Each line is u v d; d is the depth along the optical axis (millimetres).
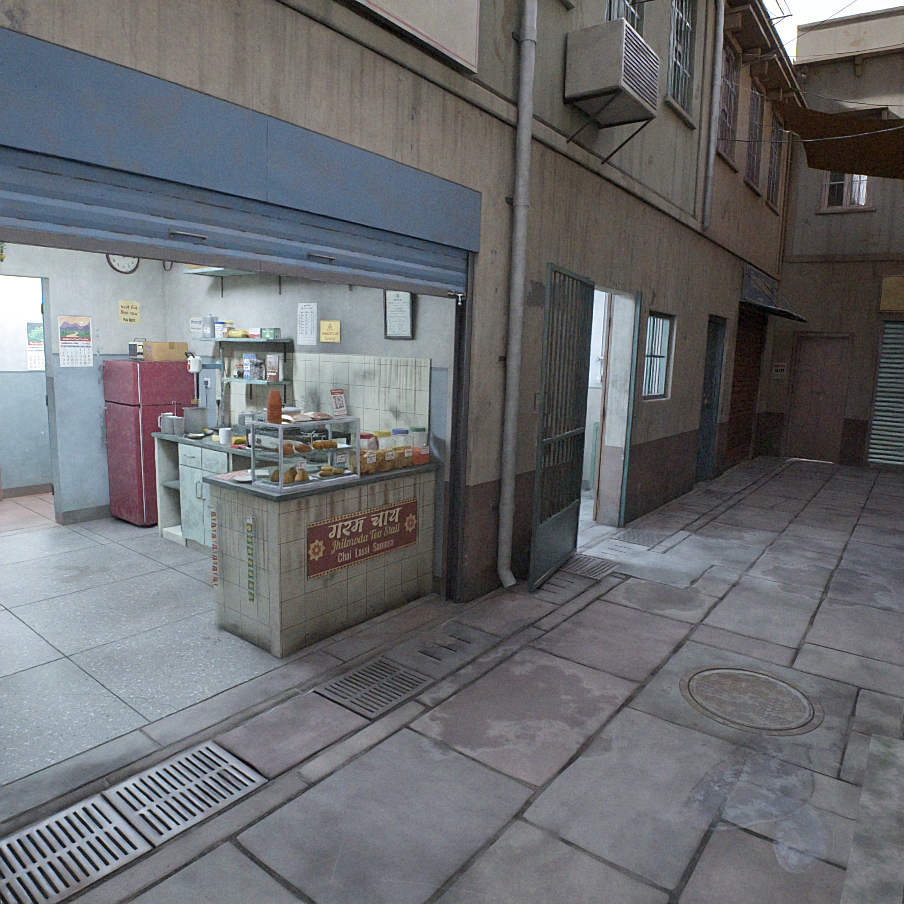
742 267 8348
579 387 4829
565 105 4213
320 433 4212
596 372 7347
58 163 1920
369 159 2896
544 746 2547
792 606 4087
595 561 4904
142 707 2694
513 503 4101
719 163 7052
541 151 4046
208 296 5331
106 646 3224
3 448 6031
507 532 4108
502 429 4088
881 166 7267
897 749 2515
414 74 3047
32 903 1674
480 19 3389
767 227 9261
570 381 4464
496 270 3812
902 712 2816
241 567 3306
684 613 3939
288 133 2530
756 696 2964
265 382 4612
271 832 2022
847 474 9179
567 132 4276
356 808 2154
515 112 3701
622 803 2217
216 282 5241
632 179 5209
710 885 1851
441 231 3367
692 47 6070
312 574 3290
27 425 6182
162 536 5109
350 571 3519
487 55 3478
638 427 5984
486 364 3852
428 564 4080
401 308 4028
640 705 2870
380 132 2924
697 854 1982
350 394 4409
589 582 4449
